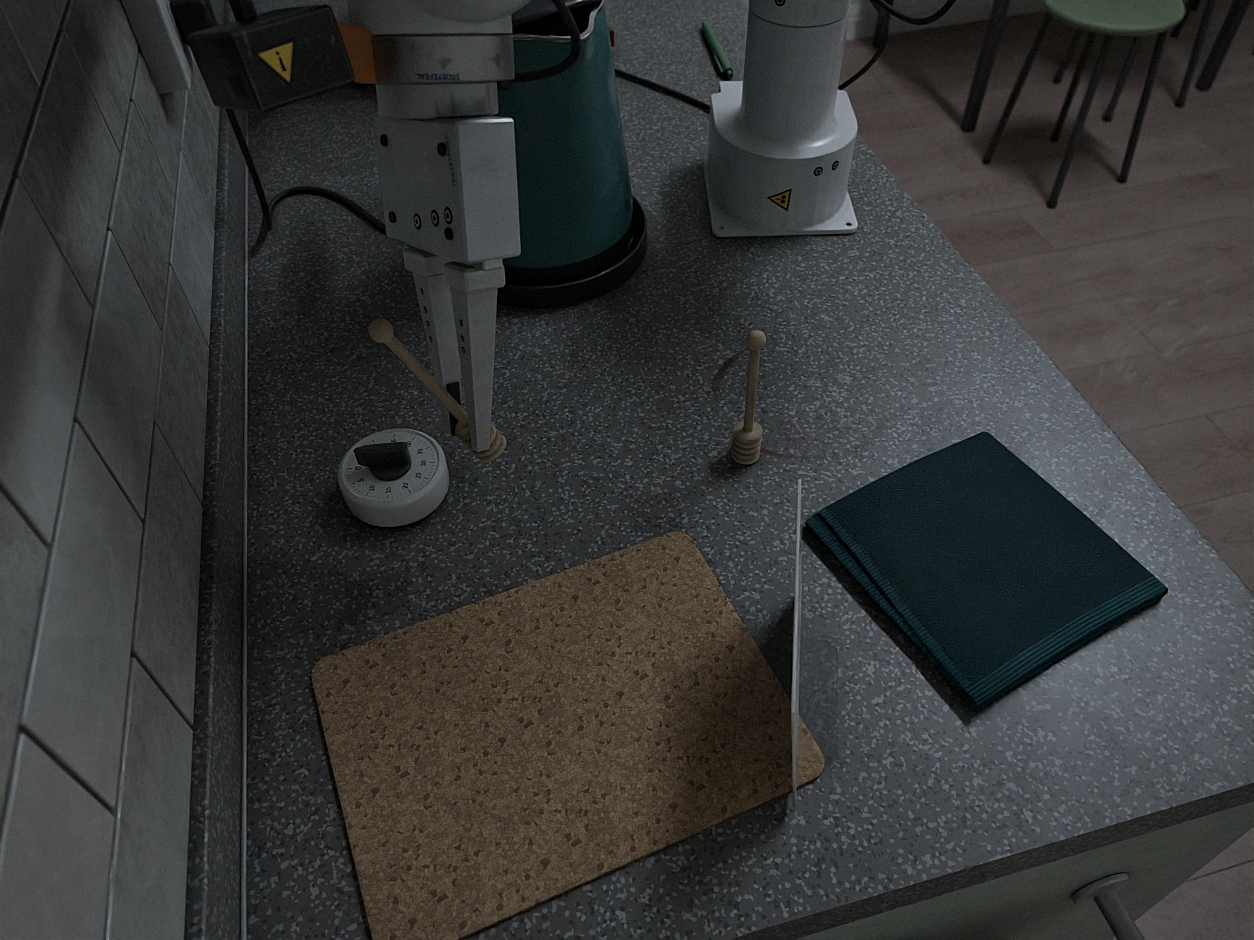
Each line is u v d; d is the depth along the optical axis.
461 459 0.666
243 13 0.409
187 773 0.454
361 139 0.967
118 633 0.409
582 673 0.547
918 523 0.605
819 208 0.825
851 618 0.571
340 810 0.499
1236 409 1.946
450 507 0.637
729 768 0.507
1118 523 0.615
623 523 0.624
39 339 0.391
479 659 0.555
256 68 0.386
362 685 0.545
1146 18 2.145
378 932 0.456
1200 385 1.995
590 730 0.523
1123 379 2.013
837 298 0.777
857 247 0.823
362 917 0.463
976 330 0.746
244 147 0.757
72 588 0.374
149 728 0.420
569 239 0.746
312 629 0.575
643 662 0.551
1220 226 2.374
